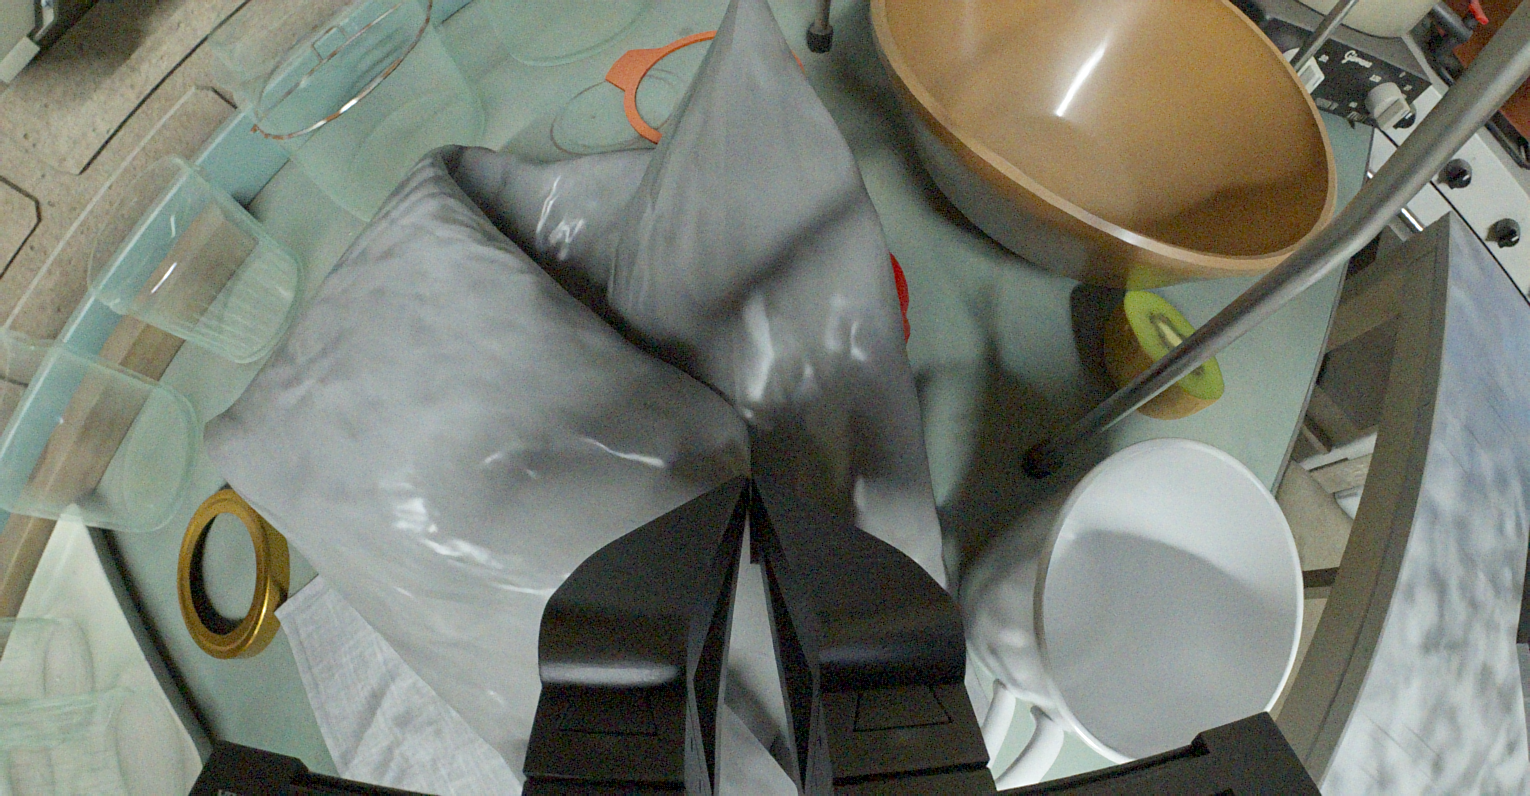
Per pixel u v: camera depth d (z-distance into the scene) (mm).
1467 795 194
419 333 130
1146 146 271
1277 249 182
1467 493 238
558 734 57
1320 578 795
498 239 151
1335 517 1247
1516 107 383
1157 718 156
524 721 168
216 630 173
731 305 148
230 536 185
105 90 118
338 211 233
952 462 239
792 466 171
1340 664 227
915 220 265
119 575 160
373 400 126
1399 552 228
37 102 88
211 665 168
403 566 137
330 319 134
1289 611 138
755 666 178
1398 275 354
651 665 65
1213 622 169
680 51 280
